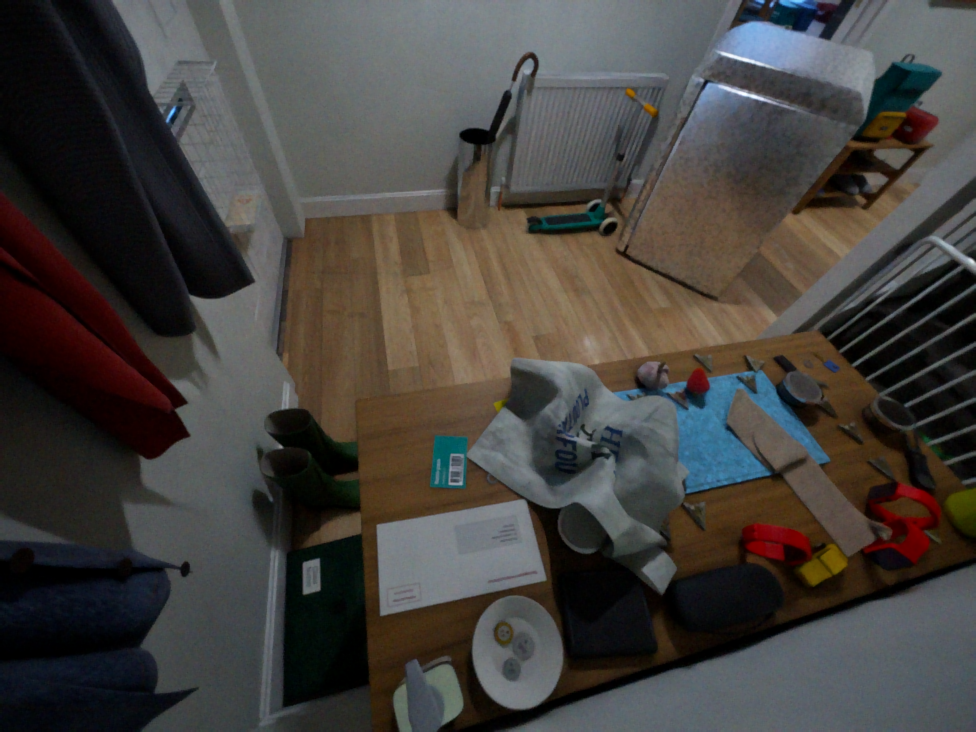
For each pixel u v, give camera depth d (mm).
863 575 522
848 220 2645
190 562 719
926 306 1515
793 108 1373
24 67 406
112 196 518
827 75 1334
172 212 603
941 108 2549
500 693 408
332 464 1317
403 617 458
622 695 411
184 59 1209
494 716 411
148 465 646
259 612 960
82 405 490
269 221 1868
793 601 498
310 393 1532
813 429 658
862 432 661
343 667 1001
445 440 596
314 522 1251
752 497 578
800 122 1383
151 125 533
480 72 1806
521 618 459
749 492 582
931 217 1098
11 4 374
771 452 609
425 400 636
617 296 2001
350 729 598
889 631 376
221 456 891
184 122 1147
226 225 1286
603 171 2288
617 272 2117
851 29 2069
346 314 1792
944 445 1367
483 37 1696
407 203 2266
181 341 797
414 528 517
